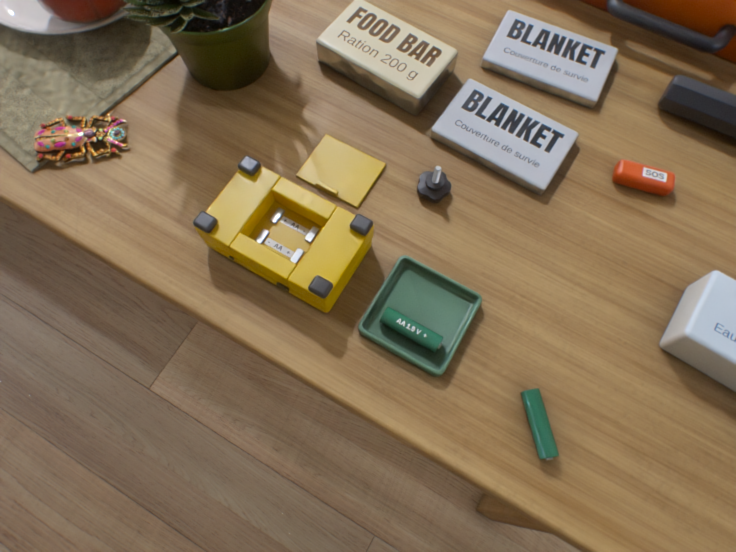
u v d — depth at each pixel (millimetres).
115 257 453
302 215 447
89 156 489
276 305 438
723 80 525
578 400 411
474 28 548
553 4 561
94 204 471
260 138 497
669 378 417
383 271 449
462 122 489
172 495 1088
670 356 424
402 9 557
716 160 491
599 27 549
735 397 412
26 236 1299
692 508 383
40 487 1092
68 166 485
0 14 528
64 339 1206
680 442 400
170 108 509
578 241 460
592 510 382
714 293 401
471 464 393
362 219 418
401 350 413
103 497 1086
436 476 1103
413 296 438
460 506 1083
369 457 1116
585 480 390
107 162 487
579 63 515
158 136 498
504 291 443
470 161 489
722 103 474
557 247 458
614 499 385
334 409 1152
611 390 414
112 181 480
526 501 384
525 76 512
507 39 526
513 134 485
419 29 547
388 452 1120
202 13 428
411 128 502
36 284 1254
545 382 416
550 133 485
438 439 400
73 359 1189
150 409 1150
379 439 1130
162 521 1071
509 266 451
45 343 1202
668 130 503
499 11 557
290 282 409
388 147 494
